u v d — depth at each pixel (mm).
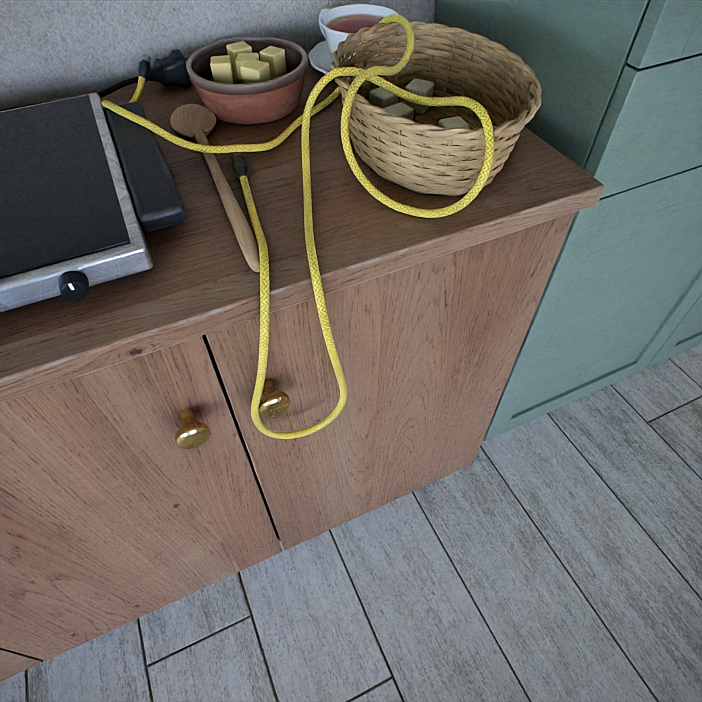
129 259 396
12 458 439
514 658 930
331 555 1050
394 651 939
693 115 592
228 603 995
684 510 1099
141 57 647
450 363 656
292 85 565
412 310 534
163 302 406
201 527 692
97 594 704
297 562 1042
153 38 638
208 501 646
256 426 515
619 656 929
